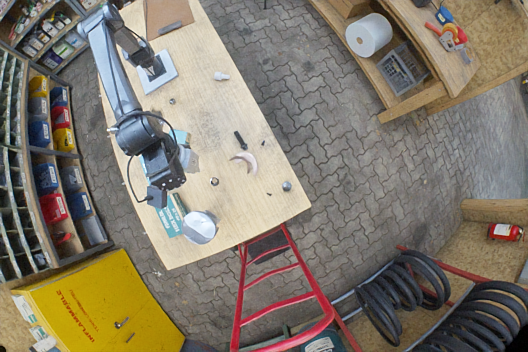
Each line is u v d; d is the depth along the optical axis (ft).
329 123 5.382
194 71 2.410
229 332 3.990
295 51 5.854
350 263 4.518
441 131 5.342
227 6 6.277
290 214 2.059
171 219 1.866
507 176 4.806
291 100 5.514
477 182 4.880
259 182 2.134
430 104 5.205
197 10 2.635
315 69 5.729
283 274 4.494
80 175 4.666
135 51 1.766
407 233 4.641
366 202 4.906
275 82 5.626
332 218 4.831
